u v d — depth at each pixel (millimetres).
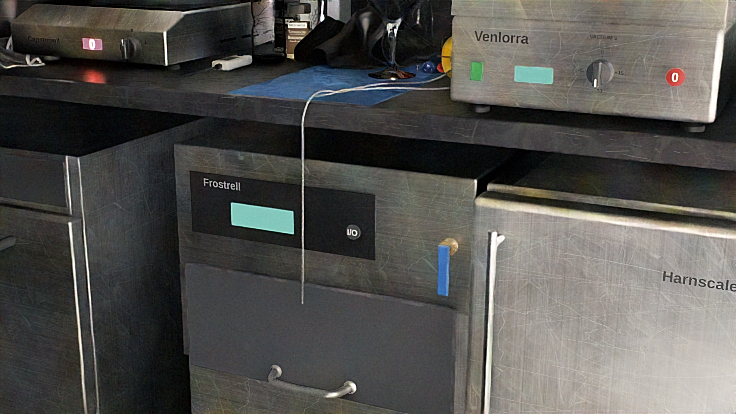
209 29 1728
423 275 1434
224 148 1530
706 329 1240
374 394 1507
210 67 1720
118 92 1548
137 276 1780
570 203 1302
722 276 1214
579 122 1287
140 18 1671
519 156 1539
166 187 1825
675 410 1284
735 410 1251
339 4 1874
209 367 1631
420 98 1446
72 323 1658
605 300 1286
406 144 1563
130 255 1753
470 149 1533
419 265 1433
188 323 1626
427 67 1654
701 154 1201
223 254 1576
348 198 1451
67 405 1714
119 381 1771
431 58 1833
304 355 1543
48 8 1766
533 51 1268
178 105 1507
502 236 1318
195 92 1489
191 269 1594
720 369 1245
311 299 1511
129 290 1764
